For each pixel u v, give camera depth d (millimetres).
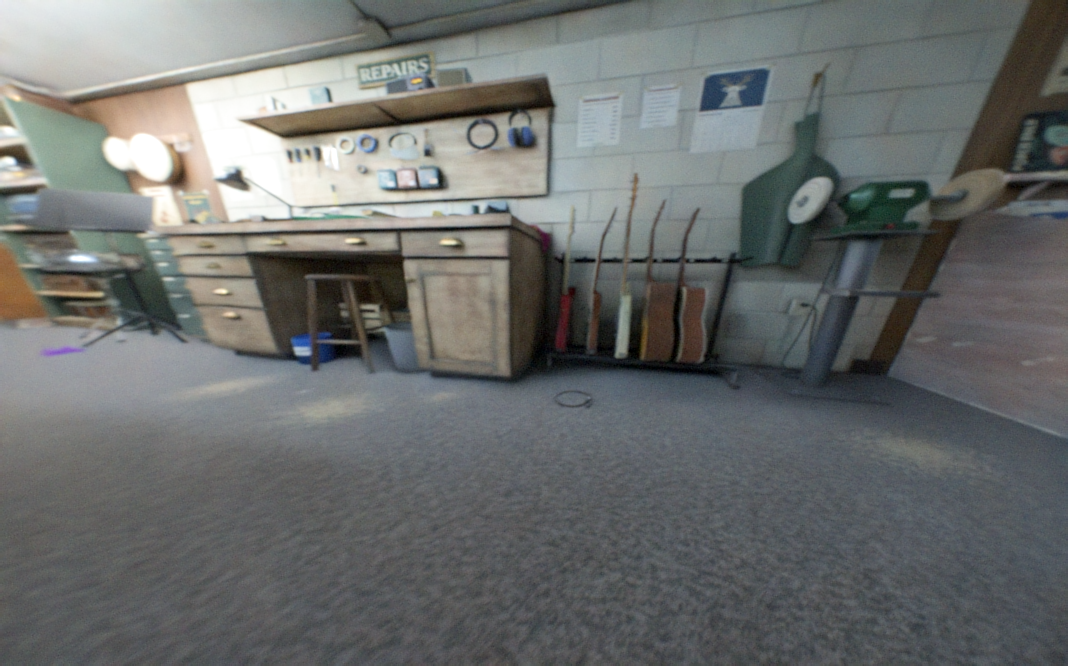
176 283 1688
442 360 1215
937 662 354
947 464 739
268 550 483
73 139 1887
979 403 1077
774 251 1261
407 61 1440
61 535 505
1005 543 517
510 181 1501
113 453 733
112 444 770
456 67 1414
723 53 1184
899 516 573
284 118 1513
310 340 1328
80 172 1923
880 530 540
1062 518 574
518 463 717
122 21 1333
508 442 807
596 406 1040
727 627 386
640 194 1416
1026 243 996
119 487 618
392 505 581
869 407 1065
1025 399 962
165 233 1290
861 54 1099
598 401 1082
